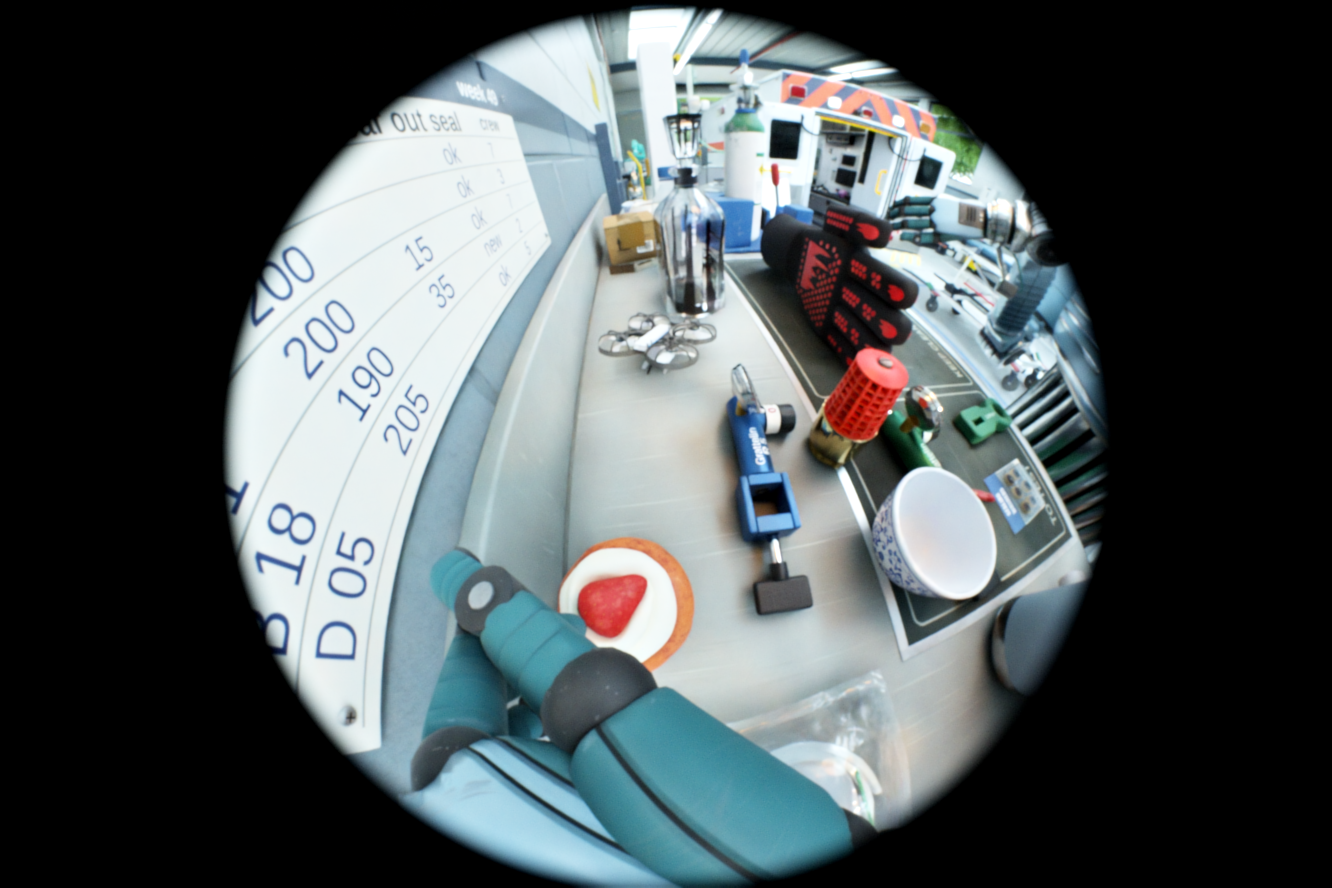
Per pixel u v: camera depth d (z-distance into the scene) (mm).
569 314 275
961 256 2810
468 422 144
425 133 70
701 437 234
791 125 1840
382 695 53
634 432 244
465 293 133
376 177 55
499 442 137
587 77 613
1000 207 133
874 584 152
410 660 71
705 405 254
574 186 427
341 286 55
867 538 170
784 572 151
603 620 98
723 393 260
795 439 223
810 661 134
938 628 125
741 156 343
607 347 322
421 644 80
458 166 105
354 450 66
